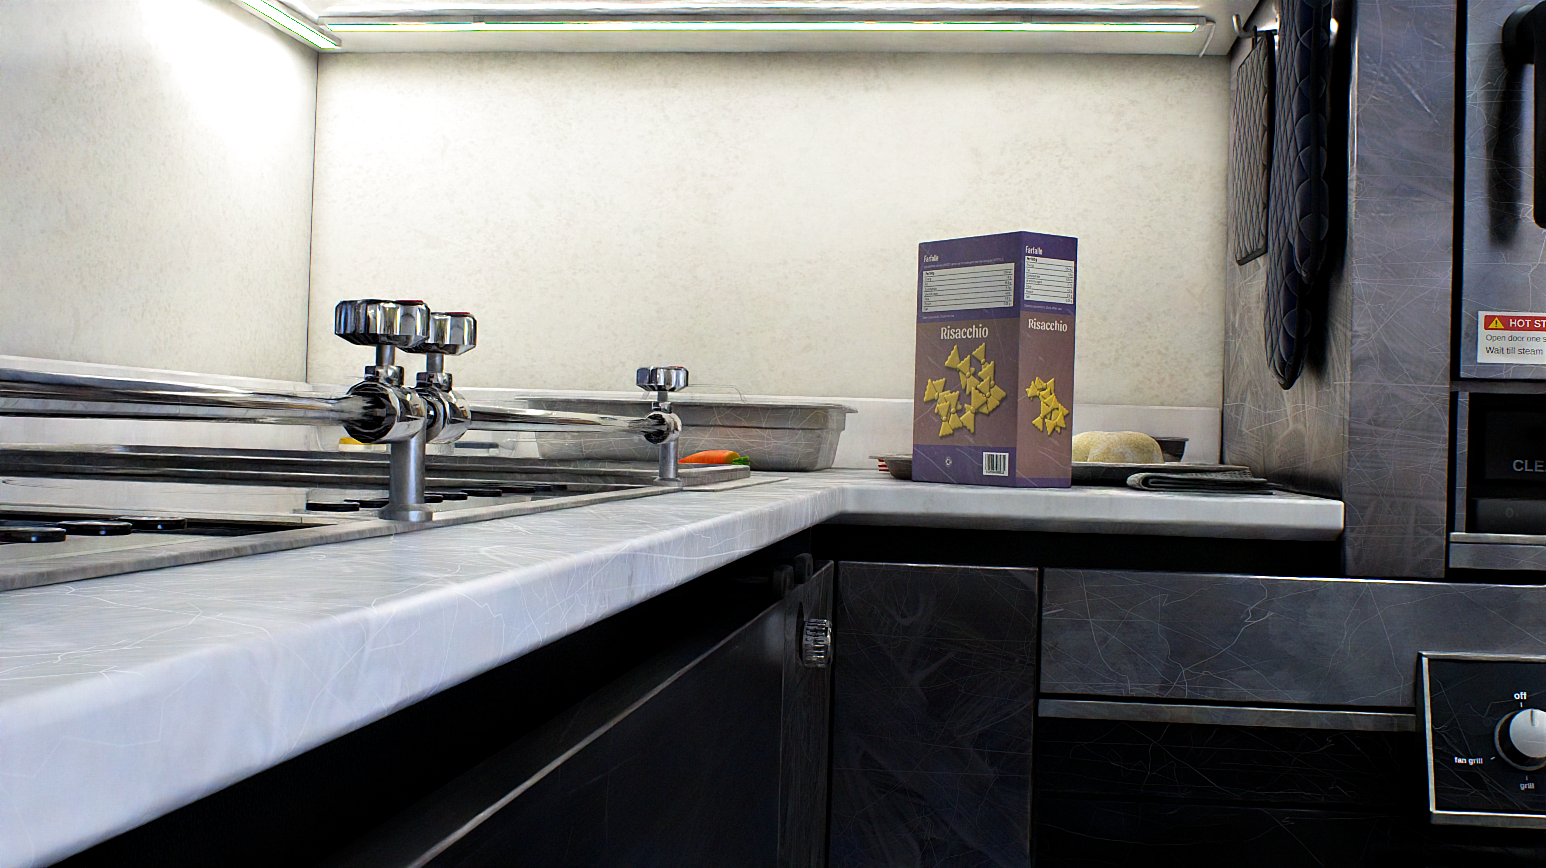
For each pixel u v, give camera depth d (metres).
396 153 2.052
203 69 1.767
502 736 0.583
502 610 0.385
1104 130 1.950
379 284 2.053
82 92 1.531
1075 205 1.953
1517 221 1.220
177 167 1.718
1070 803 1.256
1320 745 1.235
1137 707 1.251
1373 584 1.232
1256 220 1.535
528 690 0.615
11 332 1.431
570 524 0.608
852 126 1.986
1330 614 1.235
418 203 2.048
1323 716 1.234
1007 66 1.965
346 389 2.041
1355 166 1.238
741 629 0.807
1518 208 1.220
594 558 0.475
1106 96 1.950
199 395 0.394
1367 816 1.230
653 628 0.843
